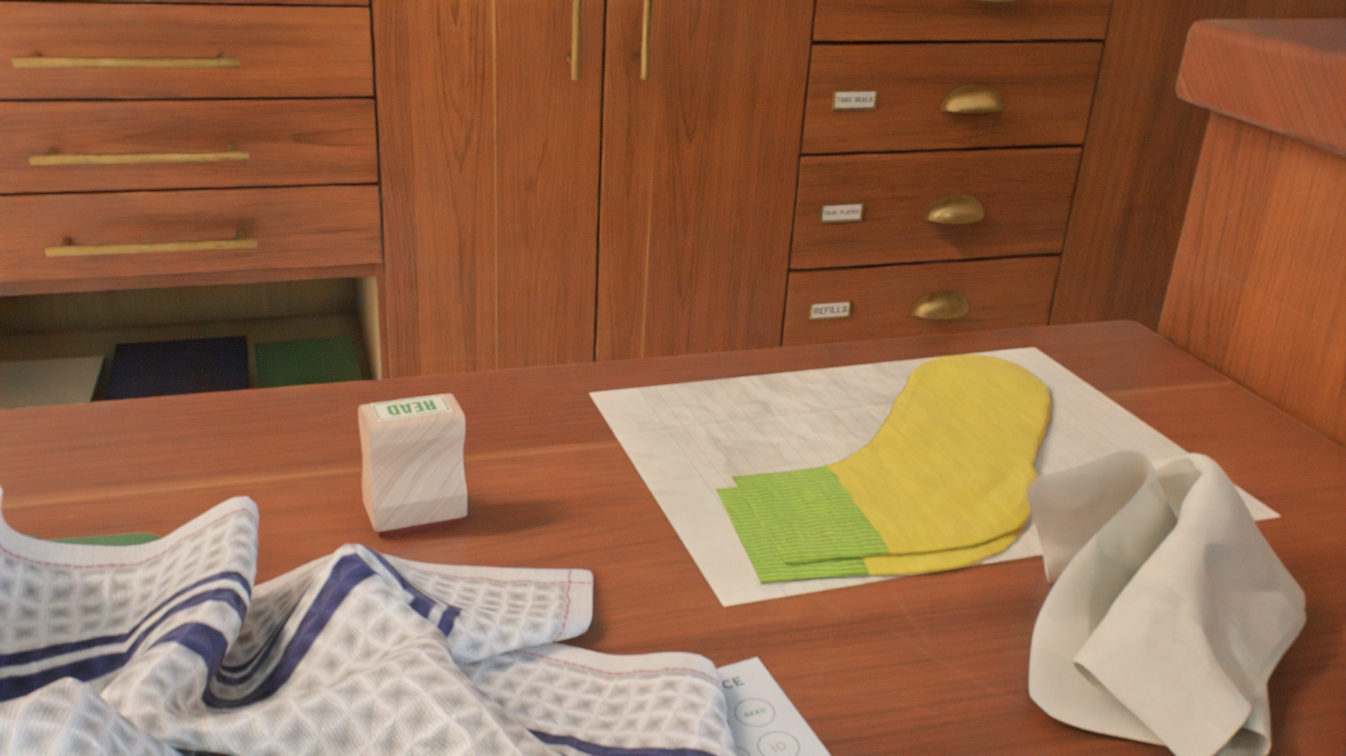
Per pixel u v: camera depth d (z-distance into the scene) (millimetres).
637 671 380
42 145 1510
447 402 449
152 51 1503
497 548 447
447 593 406
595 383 576
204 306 2187
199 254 1618
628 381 579
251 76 1547
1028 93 1888
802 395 575
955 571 450
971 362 610
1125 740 374
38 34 1460
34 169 1519
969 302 2018
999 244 1988
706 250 1835
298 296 2229
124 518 453
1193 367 630
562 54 1651
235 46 1527
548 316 1803
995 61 1849
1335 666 413
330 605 355
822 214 1866
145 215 1578
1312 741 379
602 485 492
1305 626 432
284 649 357
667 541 458
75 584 375
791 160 1816
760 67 1742
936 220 1914
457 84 1626
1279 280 593
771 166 1810
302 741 293
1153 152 2003
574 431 532
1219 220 627
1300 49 559
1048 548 432
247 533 379
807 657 400
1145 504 403
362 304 2093
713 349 1910
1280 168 587
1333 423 570
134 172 1553
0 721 256
